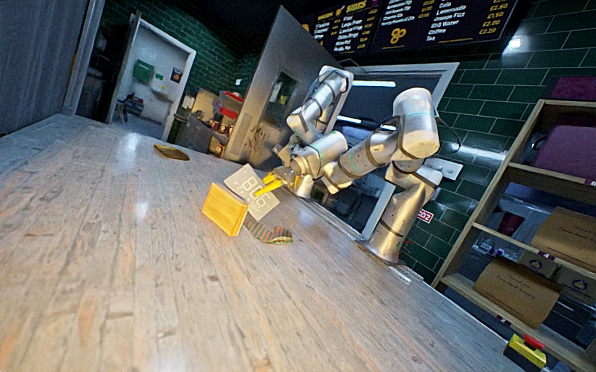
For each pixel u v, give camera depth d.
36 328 0.237
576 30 1.102
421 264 1.378
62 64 0.885
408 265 1.431
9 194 0.404
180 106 4.440
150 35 6.147
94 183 0.561
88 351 0.237
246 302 0.397
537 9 1.232
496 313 0.998
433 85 3.017
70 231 0.382
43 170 0.521
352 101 5.214
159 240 0.458
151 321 0.295
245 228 0.681
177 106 4.398
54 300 0.270
